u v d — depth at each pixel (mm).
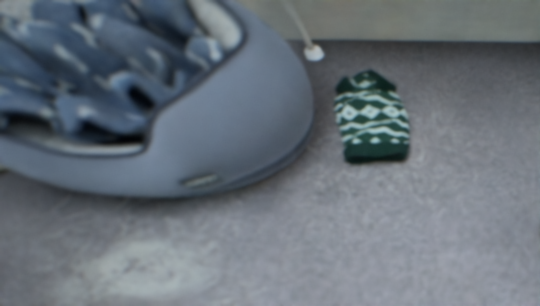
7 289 297
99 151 271
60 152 265
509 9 394
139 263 308
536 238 322
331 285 301
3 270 305
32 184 344
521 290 300
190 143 250
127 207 333
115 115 263
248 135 270
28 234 320
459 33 429
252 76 251
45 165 266
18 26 234
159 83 265
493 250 316
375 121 348
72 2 263
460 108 391
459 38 437
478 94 401
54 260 309
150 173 269
